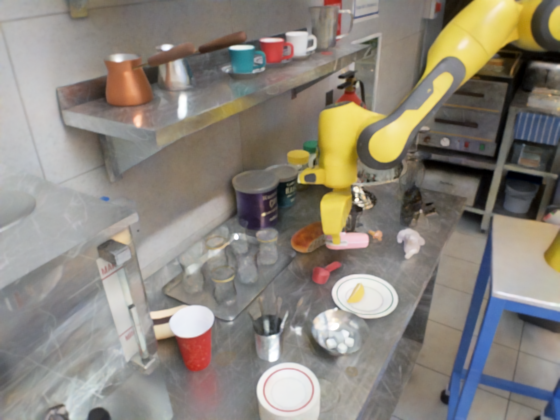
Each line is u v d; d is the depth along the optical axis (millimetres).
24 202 526
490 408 1716
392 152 833
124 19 856
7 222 489
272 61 1062
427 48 2855
